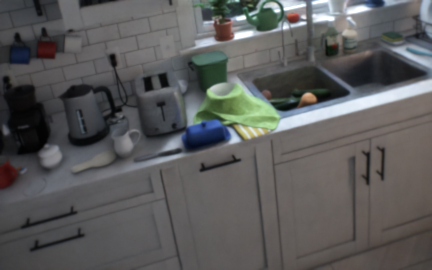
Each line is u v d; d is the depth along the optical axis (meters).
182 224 1.669
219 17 2.045
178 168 1.573
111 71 2.014
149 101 1.611
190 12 2.013
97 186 1.482
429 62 1.932
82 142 1.686
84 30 1.917
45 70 1.937
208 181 1.636
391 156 1.822
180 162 1.530
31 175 1.556
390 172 1.854
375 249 2.088
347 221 1.897
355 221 1.898
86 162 1.561
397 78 2.055
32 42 1.878
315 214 1.834
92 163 1.556
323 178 1.773
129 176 1.499
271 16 2.093
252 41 2.131
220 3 2.023
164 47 2.028
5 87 1.881
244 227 1.762
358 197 1.849
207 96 1.787
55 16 1.863
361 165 1.788
